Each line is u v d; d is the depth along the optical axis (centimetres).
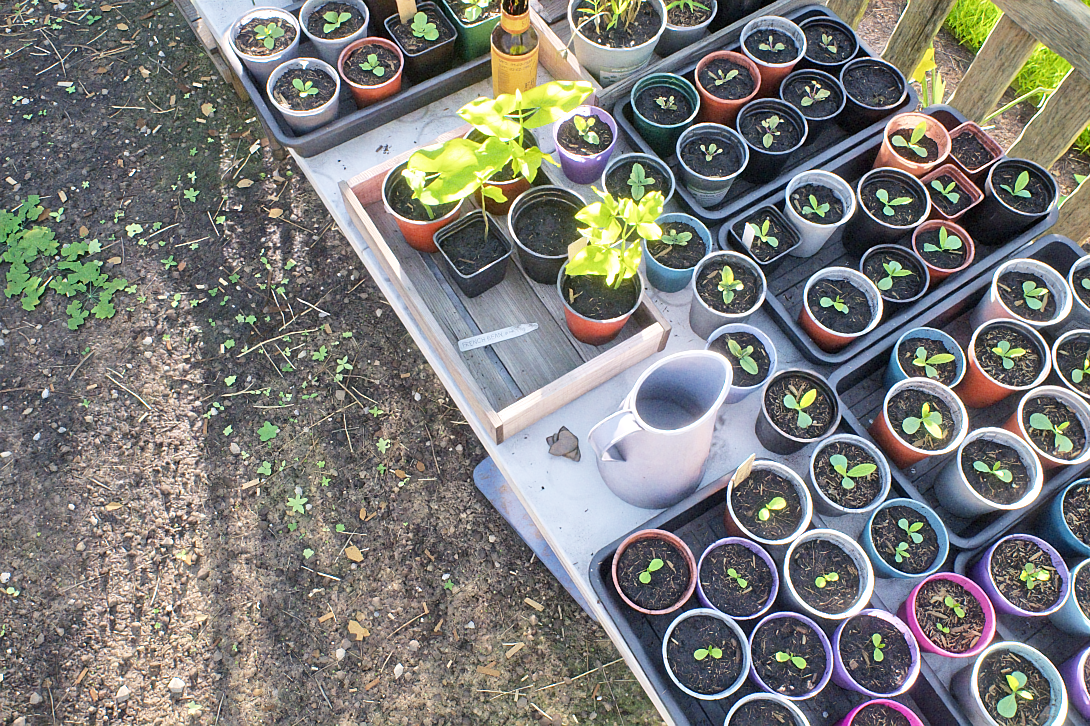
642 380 86.0
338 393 183.9
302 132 115.4
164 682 159.6
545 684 161.2
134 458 177.3
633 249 98.9
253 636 163.4
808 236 108.0
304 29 116.2
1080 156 216.6
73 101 214.7
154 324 190.1
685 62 120.2
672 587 88.5
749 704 83.4
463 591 167.7
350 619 165.1
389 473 177.3
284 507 173.9
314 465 177.5
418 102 120.9
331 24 118.5
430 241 107.1
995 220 110.0
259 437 179.7
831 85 117.5
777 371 106.9
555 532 97.9
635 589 88.4
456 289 108.3
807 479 97.6
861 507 94.1
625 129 115.2
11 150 208.6
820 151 120.9
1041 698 85.1
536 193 104.9
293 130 116.2
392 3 120.4
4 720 156.5
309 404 183.1
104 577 167.4
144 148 209.9
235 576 168.1
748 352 100.2
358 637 163.6
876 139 115.3
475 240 105.2
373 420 181.9
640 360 105.4
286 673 160.7
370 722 157.7
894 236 107.0
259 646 162.7
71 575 167.4
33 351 186.9
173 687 158.8
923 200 106.9
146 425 180.3
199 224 200.9
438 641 163.7
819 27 122.7
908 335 101.7
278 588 167.2
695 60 120.4
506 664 162.4
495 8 118.3
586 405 104.4
